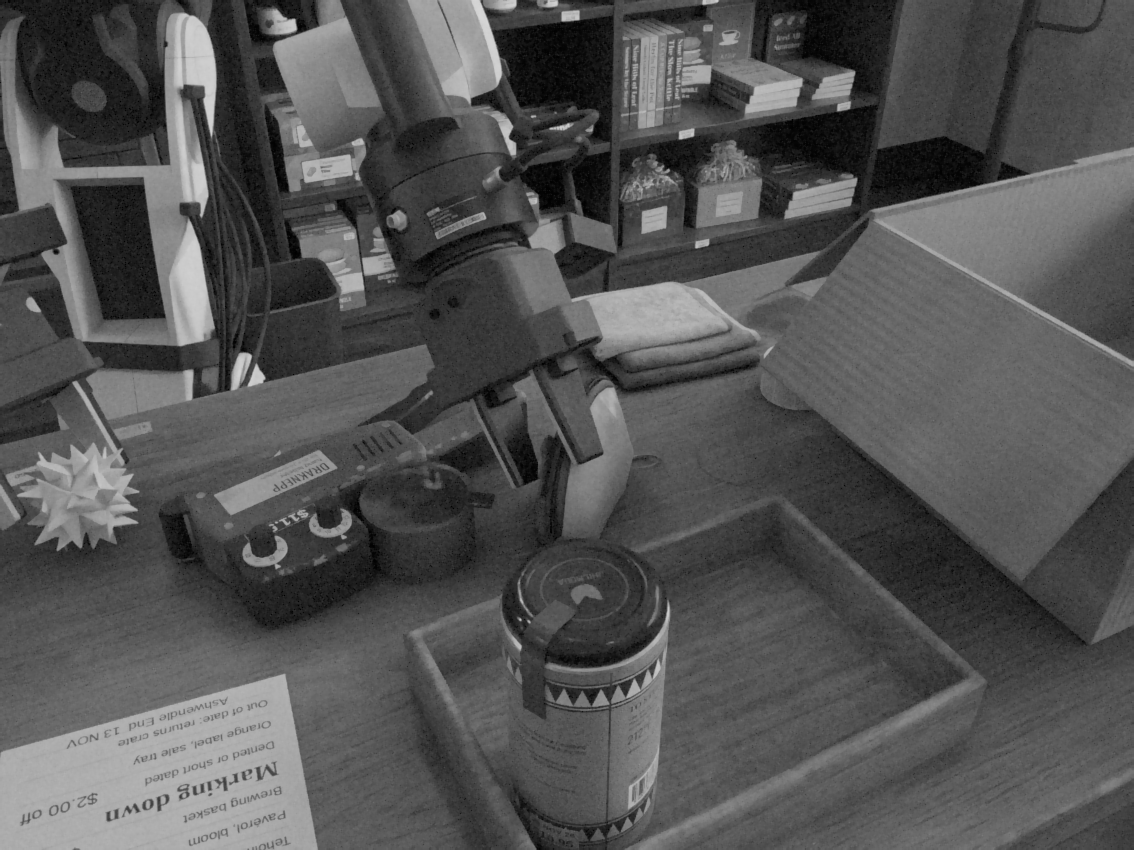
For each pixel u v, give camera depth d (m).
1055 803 0.476
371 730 0.511
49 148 0.976
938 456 0.538
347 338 2.284
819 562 0.568
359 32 0.526
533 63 2.428
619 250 2.529
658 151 2.721
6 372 0.586
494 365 0.559
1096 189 0.708
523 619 0.380
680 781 0.479
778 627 0.560
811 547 0.571
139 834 0.462
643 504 0.657
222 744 0.503
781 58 2.712
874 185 3.139
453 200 0.544
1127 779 0.489
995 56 2.917
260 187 2.077
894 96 2.999
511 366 0.551
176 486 0.673
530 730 0.404
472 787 0.454
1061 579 0.561
